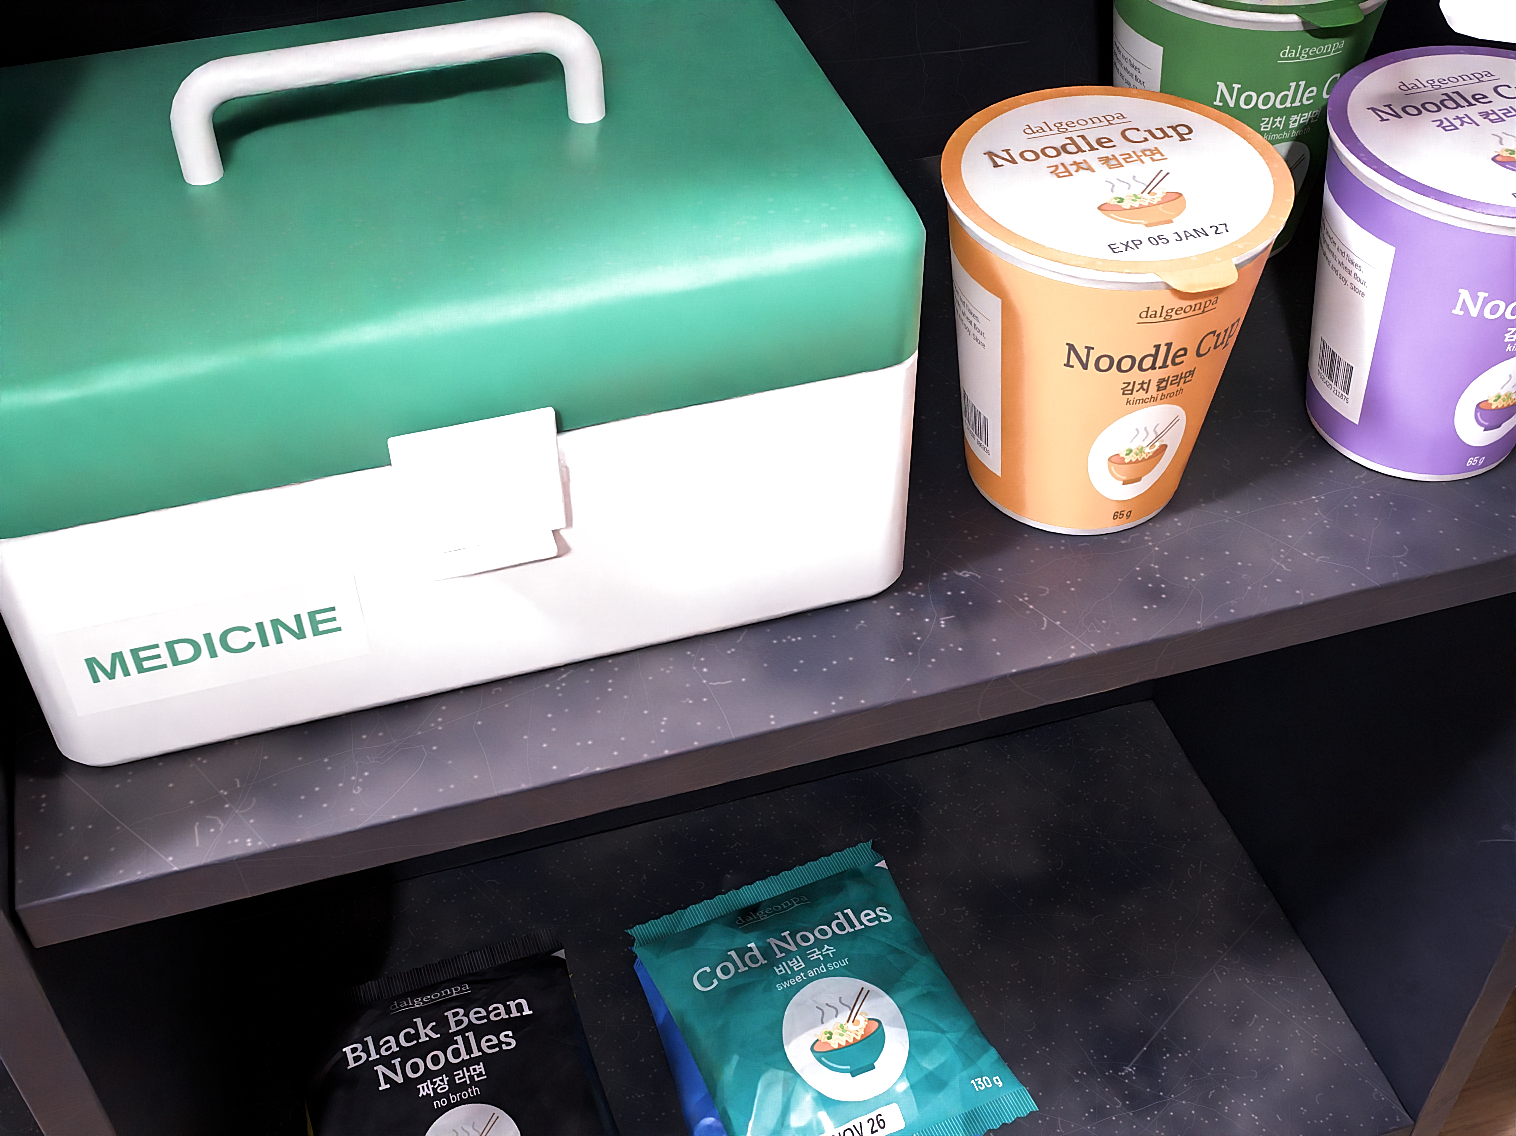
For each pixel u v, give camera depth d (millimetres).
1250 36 566
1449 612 696
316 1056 780
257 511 431
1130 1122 805
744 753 488
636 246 430
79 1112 505
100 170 457
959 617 516
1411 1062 796
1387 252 504
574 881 902
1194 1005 848
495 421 425
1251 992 853
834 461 476
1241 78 578
